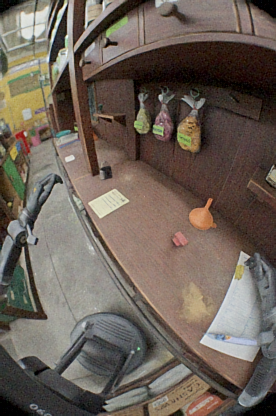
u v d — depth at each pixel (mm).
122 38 115
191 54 101
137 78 378
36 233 1416
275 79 52
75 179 610
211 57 91
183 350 562
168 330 681
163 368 479
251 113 186
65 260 1198
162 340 192
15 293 606
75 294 963
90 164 567
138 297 284
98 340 522
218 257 322
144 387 303
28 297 734
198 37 53
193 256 333
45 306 831
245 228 353
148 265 324
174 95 337
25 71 2183
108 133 893
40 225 1508
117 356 418
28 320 681
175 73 249
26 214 323
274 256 261
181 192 523
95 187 557
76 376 378
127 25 84
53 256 1218
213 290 258
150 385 312
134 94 458
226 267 296
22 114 3420
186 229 398
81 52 225
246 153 264
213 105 261
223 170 355
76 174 642
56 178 374
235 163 308
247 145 251
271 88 88
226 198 385
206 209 379
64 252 1262
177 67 187
